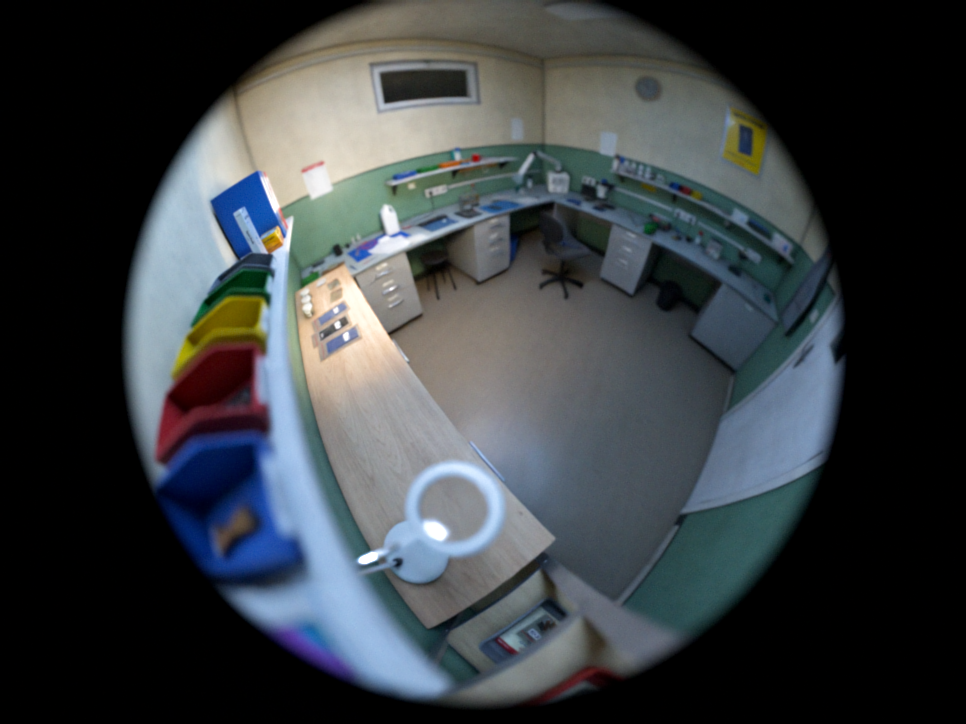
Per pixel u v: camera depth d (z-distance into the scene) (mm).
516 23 766
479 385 1833
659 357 1856
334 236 1843
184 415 137
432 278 2843
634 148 1750
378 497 522
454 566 409
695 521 802
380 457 598
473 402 1741
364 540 440
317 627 51
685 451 1281
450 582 381
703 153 1192
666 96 1056
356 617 78
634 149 1758
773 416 676
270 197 535
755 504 453
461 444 621
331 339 925
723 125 819
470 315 2351
